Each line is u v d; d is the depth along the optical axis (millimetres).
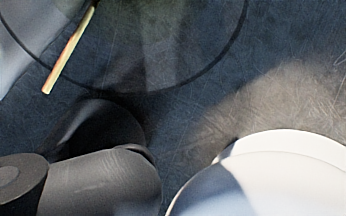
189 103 529
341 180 463
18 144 580
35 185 169
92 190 169
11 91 561
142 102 538
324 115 509
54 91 552
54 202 169
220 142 537
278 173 462
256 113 520
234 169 472
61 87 549
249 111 521
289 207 460
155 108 538
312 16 481
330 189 458
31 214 169
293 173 461
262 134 520
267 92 512
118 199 169
